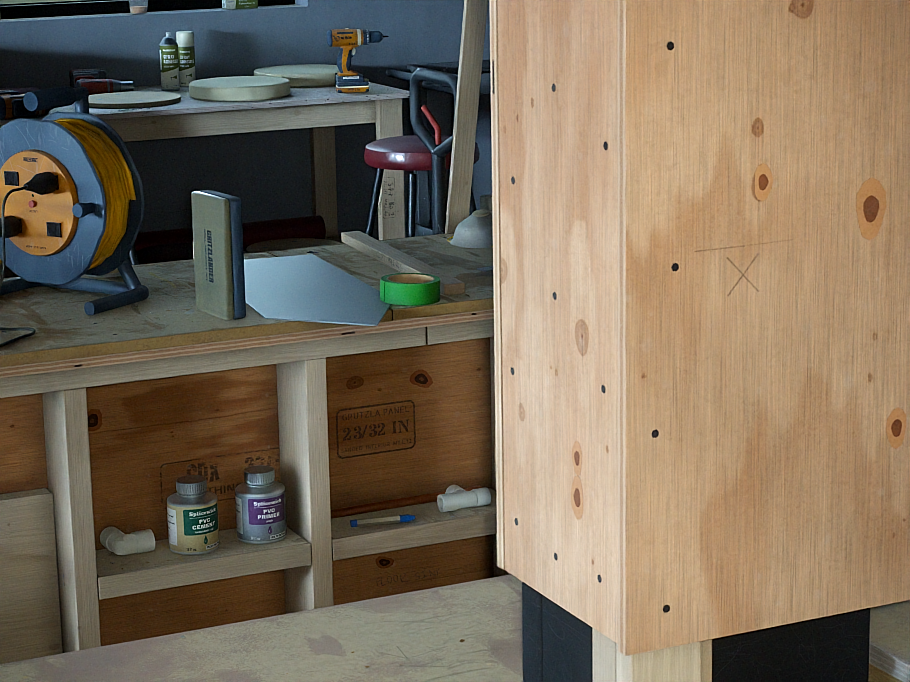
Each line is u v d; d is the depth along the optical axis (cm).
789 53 158.6
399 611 209.2
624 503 160.4
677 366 159.8
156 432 358.6
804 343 164.4
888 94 163.2
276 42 816.2
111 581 345.3
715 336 160.8
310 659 197.3
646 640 163.5
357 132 837.7
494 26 171.3
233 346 343.4
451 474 384.3
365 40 759.6
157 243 786.9
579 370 164.8
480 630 203.7
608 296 159.3
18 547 348.2
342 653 198.6
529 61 166.6
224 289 352.5
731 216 159.3
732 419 162.9
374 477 377.8
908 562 173.0
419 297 356.1
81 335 339.5
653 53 153.7
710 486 163.3
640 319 157.7
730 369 161.9
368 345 356.6
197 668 195.6
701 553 164.1
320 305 357.2
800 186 161.4
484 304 361.0
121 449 356.6
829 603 170.4
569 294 164.9
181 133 733.8
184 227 815.0
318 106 753.2
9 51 773.6
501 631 203.4
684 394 160.6
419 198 841.9
